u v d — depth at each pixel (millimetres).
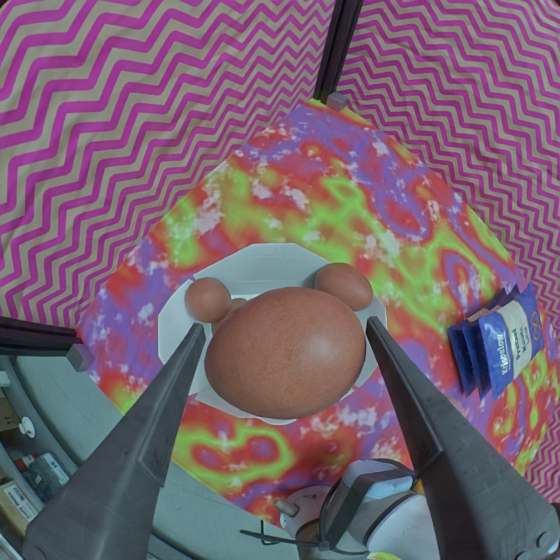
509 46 128
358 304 299
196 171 438
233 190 473
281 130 514
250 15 207
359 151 519
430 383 66
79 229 282
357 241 471
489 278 486
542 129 210
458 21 163
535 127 222
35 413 809
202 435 381
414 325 448
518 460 392
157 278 429
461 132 383
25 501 319
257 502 360
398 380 74
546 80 118
